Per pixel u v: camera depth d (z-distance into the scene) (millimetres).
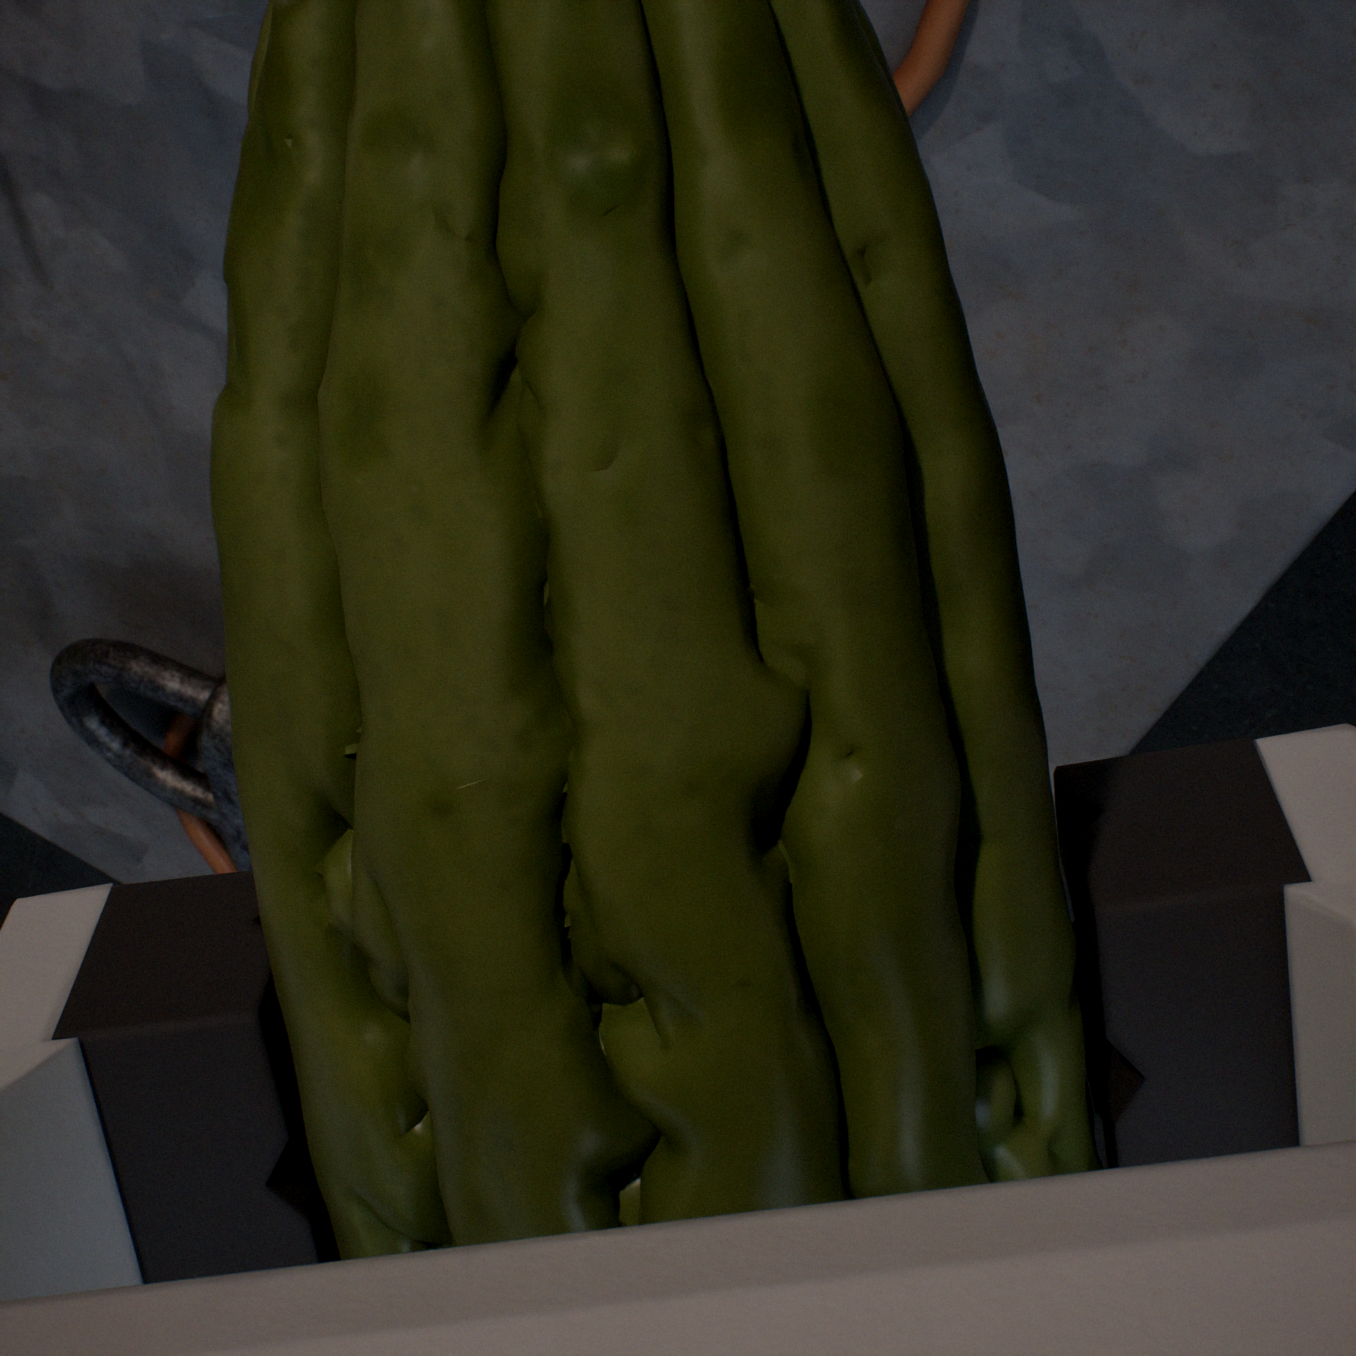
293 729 106
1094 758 425
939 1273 82
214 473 104
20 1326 88
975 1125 115
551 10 91
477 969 104
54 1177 121
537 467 96
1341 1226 82
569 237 93
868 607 100
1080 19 331
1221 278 350
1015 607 108
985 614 107
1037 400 377
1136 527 387
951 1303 81
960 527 104
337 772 107
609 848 101
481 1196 111
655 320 94
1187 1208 84
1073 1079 120
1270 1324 78
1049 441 382
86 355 458
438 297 94
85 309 449
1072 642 409
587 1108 108
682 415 95
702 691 98
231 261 100
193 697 483
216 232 423
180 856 563
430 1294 86
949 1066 111
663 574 96
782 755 101
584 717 100
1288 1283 80
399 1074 114
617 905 103
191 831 545
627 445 95
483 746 100
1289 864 120
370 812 104
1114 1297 80
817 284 95
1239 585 386
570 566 97
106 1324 87
